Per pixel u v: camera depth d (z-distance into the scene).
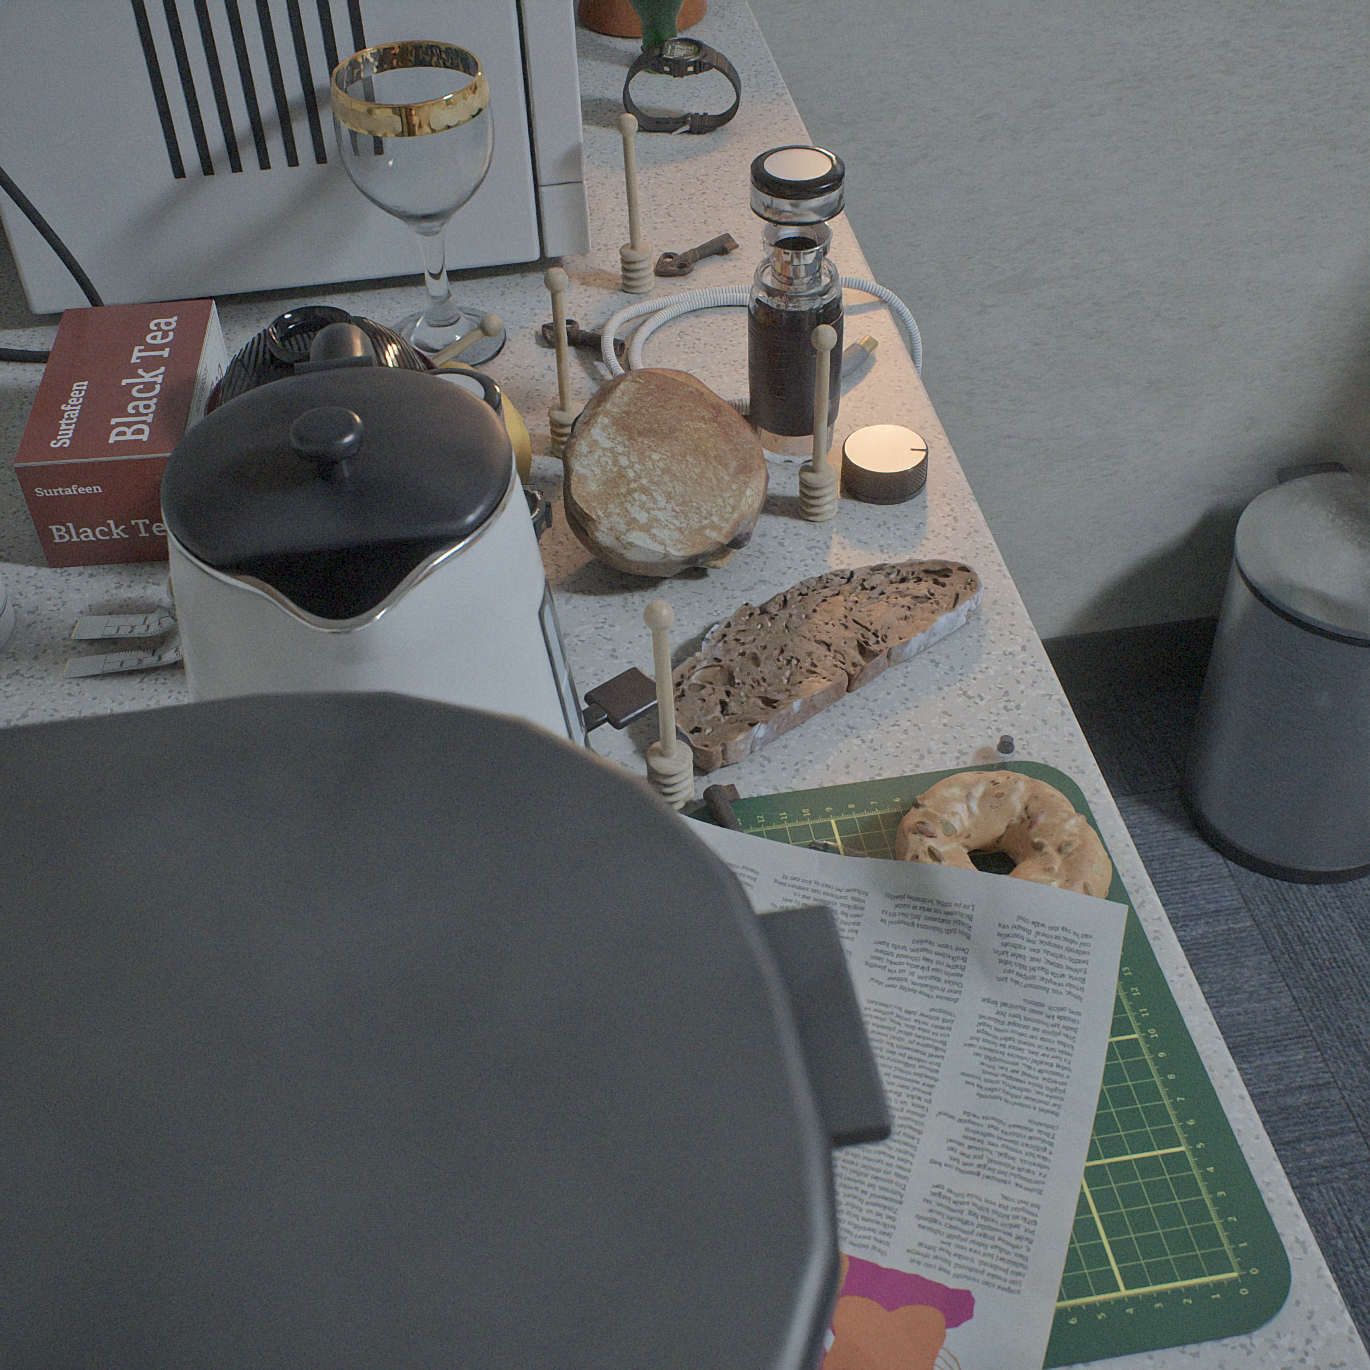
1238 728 1.841
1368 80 1.639
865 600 0.860
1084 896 0.700
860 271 1.103
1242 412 1.879
